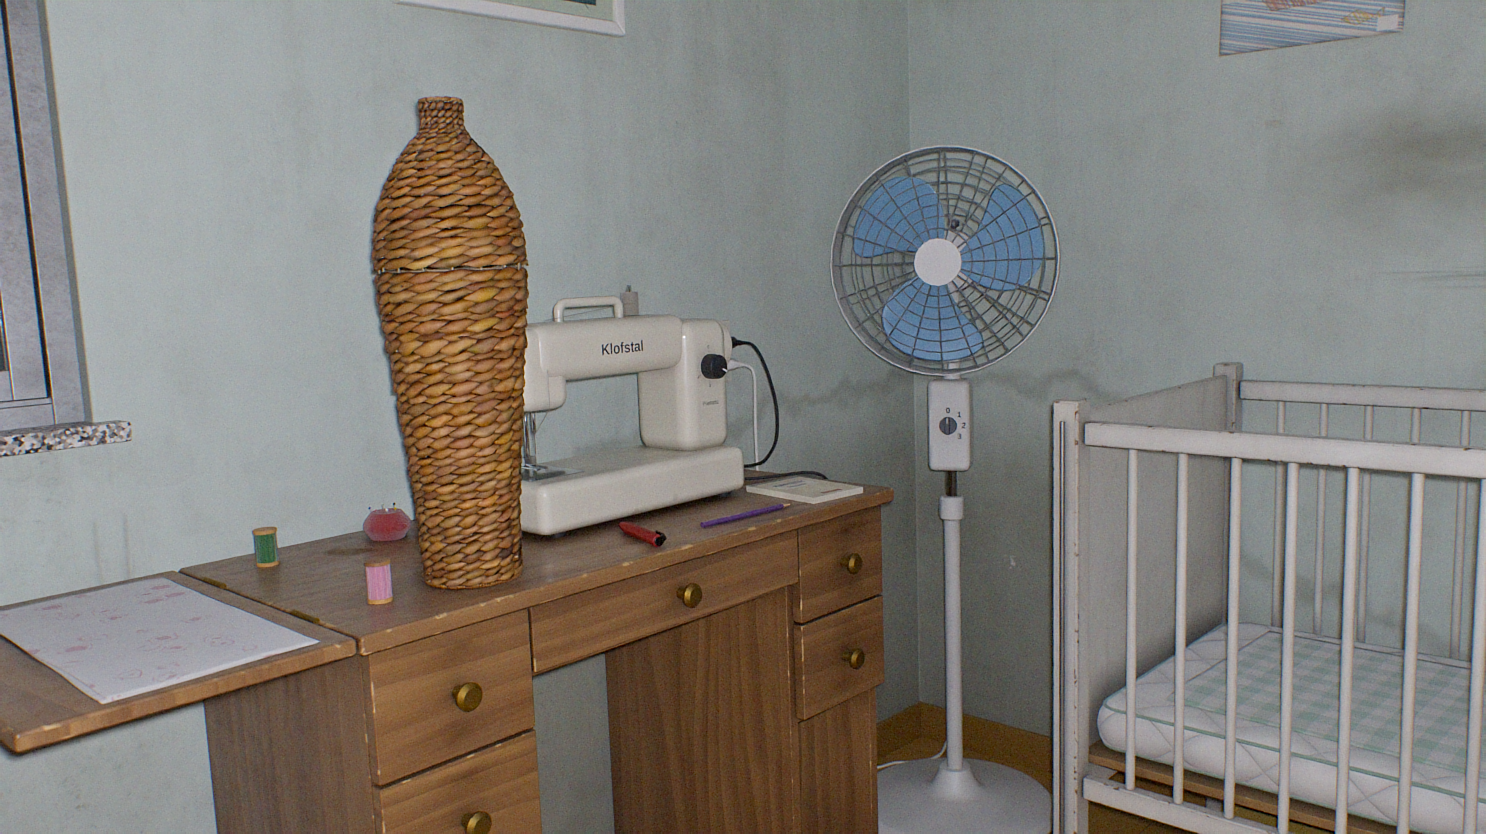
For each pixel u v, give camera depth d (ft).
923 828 7.309
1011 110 7.819
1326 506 6.771
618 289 6.468
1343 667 4.810
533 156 5.989
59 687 3.396
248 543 5.032
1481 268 6.099
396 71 5.394
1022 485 8.120
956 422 7.281
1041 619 8.151
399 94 5.413
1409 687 4.648
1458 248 6.158
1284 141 6.677
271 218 5.010
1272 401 6.903
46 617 4.089
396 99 5.404
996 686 8.475
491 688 4.216
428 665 4.015
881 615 5.968
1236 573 5.067
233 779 4.759
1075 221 7.607
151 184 4.646
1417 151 6.231
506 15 5.725
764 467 7.465
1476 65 6.002
